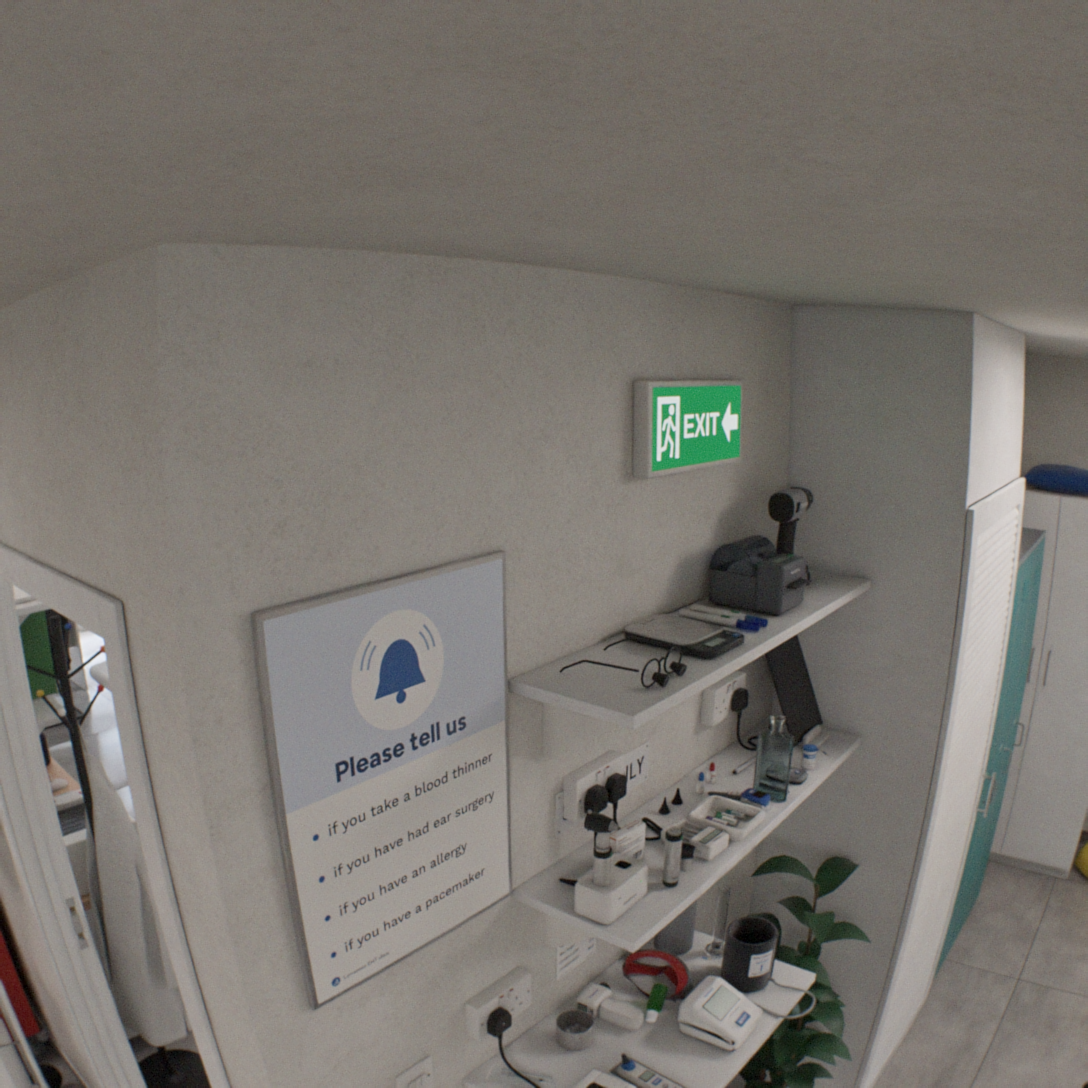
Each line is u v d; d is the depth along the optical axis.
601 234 0.955
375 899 1.218
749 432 1.913
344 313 1.046
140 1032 2.454
